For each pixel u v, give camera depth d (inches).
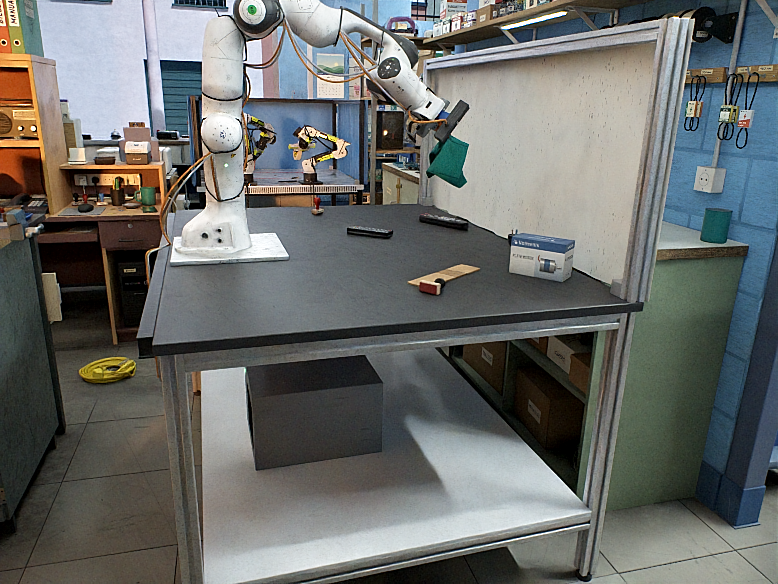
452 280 61.06
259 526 58.94
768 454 72.07
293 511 61.21
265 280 59.53
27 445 74.72
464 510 61.99
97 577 64.25
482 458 71.21
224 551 55.57
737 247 69.05
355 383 68.89
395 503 62.81
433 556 57.74
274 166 194.82
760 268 68.40
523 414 89.99
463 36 130.79
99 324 135.64
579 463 73.37
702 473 78.40
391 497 63.76
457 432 76.73
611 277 60.76
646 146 51.94
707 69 73.15
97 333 130.45
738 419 73.01
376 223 89.12
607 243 60.88
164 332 45.70
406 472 68.15
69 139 131.35
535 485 66.36
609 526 74.01
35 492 77.78
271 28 64.30
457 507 62.42
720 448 75.51
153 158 145.51
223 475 66.80
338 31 64.12
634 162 56.67
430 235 81.82
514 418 92.12
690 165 77.86
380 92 66.34
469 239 79.95
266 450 67.36
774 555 69.83
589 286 60.13
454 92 94.13
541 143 71.77
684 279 68.96
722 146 72.64
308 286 57.93
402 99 65.54
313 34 64.07
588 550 63.88
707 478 77.60
